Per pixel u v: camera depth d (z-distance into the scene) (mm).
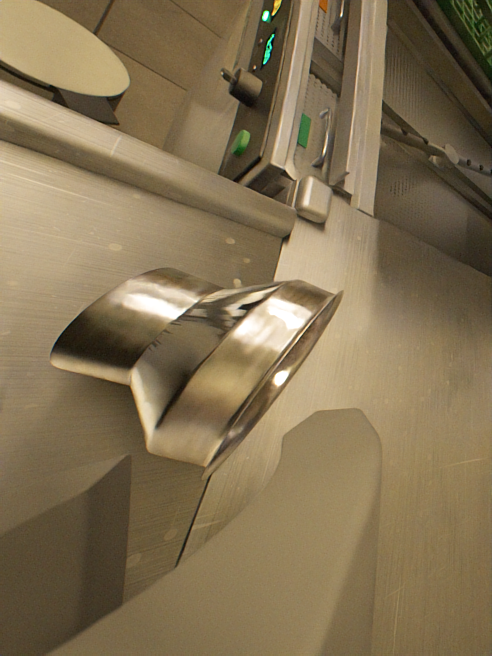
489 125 1050
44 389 230
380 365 406
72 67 764
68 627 92
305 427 112
